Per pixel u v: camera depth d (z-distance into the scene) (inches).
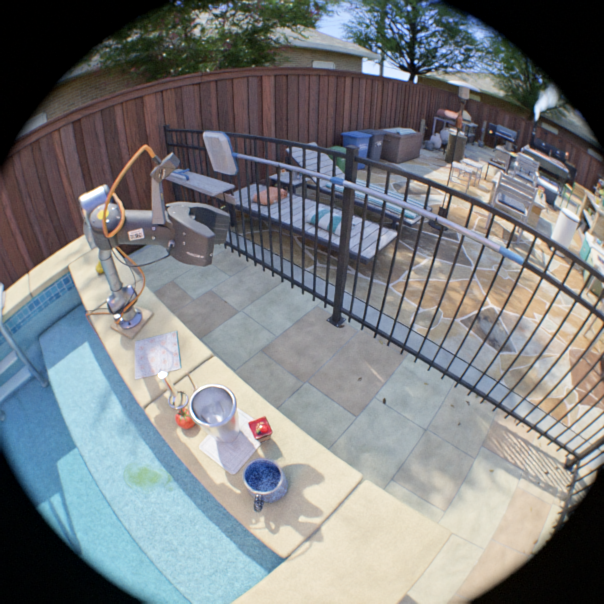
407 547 20.38
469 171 167.02
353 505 24.19
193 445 28.21
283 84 130.70
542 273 41.43
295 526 22.63
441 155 251.98
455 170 217.29
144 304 43.29
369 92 183.12
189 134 110.77
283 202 123.03
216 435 25.40
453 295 100.76
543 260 123.68
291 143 65.31
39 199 71.20
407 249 120.69
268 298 97.91
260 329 88.49
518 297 101.19
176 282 103.64
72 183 80.46
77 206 87.25
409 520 22.53
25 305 45.96
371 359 81.17
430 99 260.03
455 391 72.89
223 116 117.84
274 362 80.26
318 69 137.04
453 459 59.11
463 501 50.93
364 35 361.55
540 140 266.58
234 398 25.64
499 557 37.68
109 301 35.41
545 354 80.18
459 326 90.04
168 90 89.72
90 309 42.26
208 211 21.21
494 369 77.41
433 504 51.62
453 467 57.61
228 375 34.90
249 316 92.22
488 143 353.86
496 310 95.73
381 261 113.80
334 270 109.03
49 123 57.49
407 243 124.12
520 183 111.50
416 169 204.46
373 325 82.21
